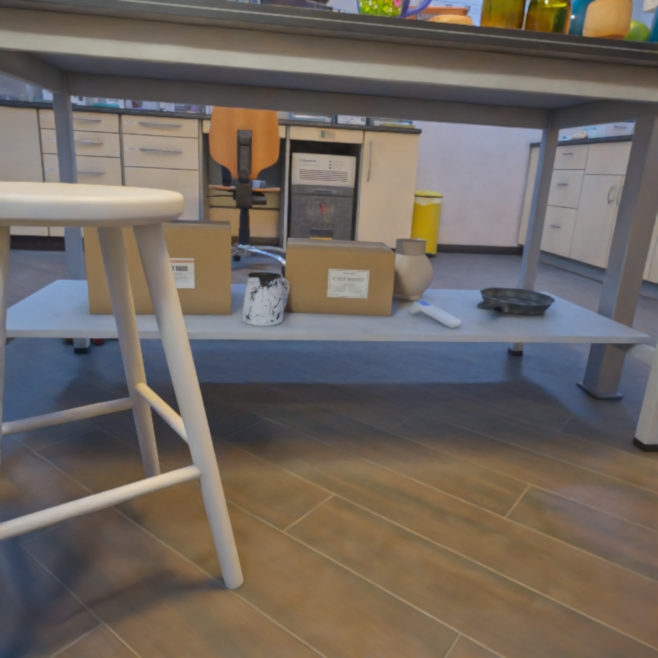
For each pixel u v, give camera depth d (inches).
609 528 38.71
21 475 41.10
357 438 49.75
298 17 34.45
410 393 60.70
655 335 90.54
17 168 130.58
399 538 36.39
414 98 63.78
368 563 33.89
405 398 59.27
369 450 47.72
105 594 30.33
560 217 153.54
